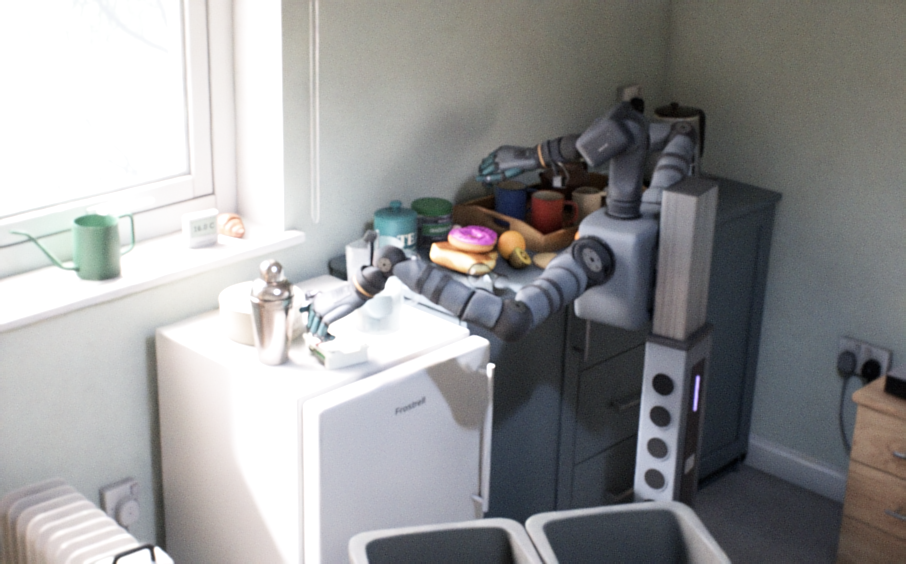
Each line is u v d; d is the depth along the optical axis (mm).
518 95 3819
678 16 4182
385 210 3452
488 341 3291
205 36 3254
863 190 3911
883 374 3972
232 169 3403
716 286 3941
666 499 3184
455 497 3147
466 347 3057
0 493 2986
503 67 3746
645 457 3181
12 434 2968
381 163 3521
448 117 3648
